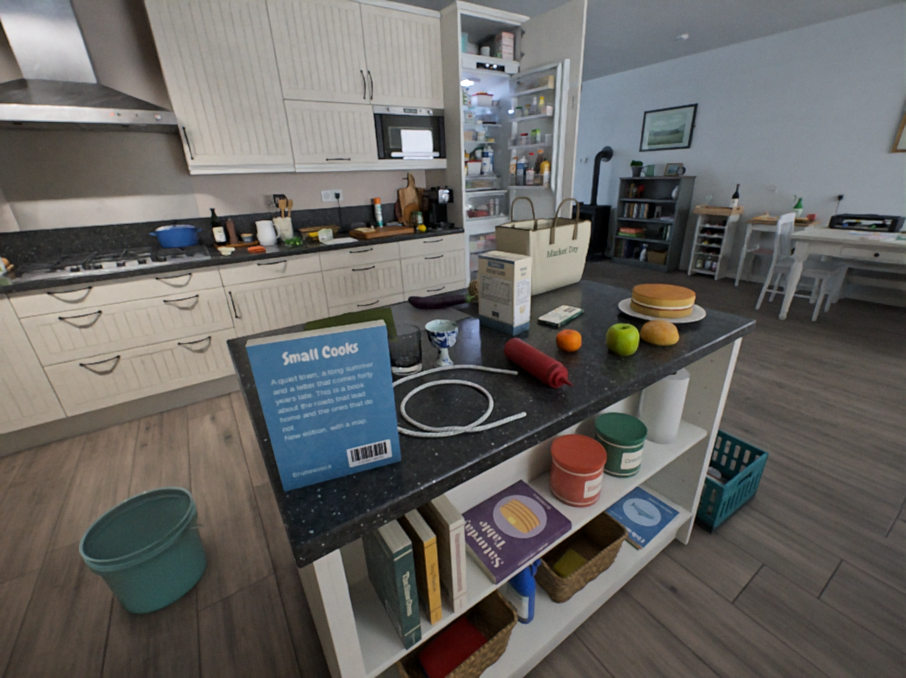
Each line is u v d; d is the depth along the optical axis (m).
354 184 3.236
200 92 2.248
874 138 3.664
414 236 3.002
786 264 3.607
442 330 0.946
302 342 0.508
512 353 0.904
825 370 2.686
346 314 1.305
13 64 2.076
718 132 4.677
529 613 1.069
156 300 2.239
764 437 2.055
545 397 0.791
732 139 4.579
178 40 2.132
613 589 1.313
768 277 3.699
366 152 2.855
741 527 1.553
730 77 4.453
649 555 1.413
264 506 1.735
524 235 1.342
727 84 4.492
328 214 3.176
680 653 1.160
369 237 2.865
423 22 2.807
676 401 1.176
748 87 4.342
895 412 2.218
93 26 2.192
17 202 2.227
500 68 3.032
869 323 3.423
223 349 2.511
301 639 1.230
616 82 5.546
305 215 3.082
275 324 2.644
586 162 6.253
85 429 2.291
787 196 4.290
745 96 4.383
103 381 2.216
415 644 0.742
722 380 1.213
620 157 5.764
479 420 0.713
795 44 3.951
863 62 3.608
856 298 4.019
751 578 1.361
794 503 1.653
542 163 3.009
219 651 1.206
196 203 2.685
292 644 1.217
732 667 1.123
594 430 1.229
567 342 0.966
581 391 0.808
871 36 3.532
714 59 4.537
